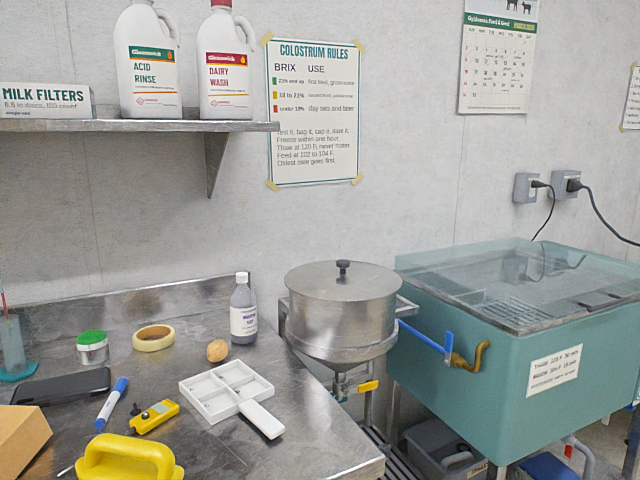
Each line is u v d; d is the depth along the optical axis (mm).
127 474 603
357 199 1388
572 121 1789
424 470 1487
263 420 741
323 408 805
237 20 938
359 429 750
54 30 927
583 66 1740
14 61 908
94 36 963
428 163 1488
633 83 1913
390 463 1286
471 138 1552
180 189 1126
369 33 1271
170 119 900
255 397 810
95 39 965
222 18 902
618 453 1901
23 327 1009
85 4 942
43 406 799
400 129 1402
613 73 1839
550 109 1710
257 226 1250
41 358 966
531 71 1604
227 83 919
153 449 585
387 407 1532
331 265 1085
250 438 726
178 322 1147
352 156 1336
